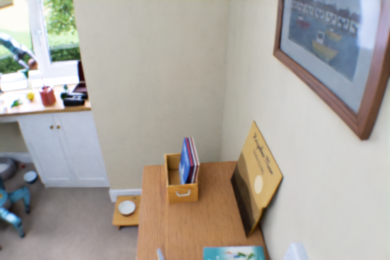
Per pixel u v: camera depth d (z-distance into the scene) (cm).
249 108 105.0
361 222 36.6
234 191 107.8
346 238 40.5
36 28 184.0
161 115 159.1
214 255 80.6
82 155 187.7
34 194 198.2
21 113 162.2
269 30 76.9
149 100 153.2
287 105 68.6
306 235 57.2
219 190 109.9
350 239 39.2
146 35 132.7
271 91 79.9
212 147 174.5
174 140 169.5
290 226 67.0
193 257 82.9
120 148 170.4
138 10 125.3
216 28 132.9
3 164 222.3
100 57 137.1
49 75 207.0
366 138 35.7
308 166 57.7
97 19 125.8
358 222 37.5
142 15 126.8
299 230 61.2
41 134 175.6
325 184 49.9
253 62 95.9
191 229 93.1
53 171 194.8
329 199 48.1
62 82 196.5
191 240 89.0
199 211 100.4
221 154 173.2
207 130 167.0
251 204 89.6
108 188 208.0
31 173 215.7
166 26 130.8
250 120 104.5
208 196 107.1
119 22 127.8
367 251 33.5
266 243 86.3
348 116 38.8
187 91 151.6
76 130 175.8
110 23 127.6
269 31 76.9
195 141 171.0
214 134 169.0
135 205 181.9
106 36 131.2
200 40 136.0
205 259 79.4
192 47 137.8
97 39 131.6
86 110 164.9
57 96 179.1
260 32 85.1
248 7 95.2
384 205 31.1
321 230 50.3
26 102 173.1
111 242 164.0
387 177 31.1
